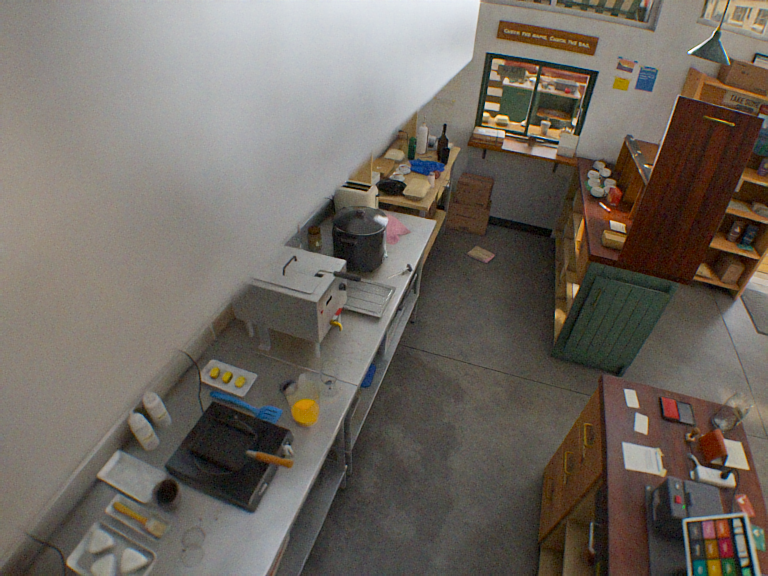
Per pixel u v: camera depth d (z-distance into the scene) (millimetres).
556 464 2027
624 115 3405
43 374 201
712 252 3810
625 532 1203
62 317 207
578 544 1587
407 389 2747
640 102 3295
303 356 1751
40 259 187
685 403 1601
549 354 3047
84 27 173
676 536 1174
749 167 3238
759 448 2420
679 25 2840
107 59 192
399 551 1960
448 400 2694
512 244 4196
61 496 1117
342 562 1905
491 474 2303
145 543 1126
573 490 1663
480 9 3281
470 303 3453
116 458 1318
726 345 3192
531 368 2935
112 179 218
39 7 149
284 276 1610
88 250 214
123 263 241
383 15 537
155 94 230
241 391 1585
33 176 172
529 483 2264
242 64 298
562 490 1806
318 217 2550
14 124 156
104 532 1108
